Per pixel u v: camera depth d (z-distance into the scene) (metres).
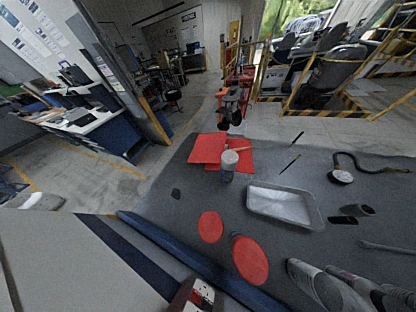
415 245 0.267
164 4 6.712
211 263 0.288
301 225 0.299
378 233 0.291
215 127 2.254
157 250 0.285
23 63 1.489
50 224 0.204
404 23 3.032
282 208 0.358
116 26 4.886
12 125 3.176
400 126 1.494
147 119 1.574
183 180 0.511
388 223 0.301
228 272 0.280
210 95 3.554
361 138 1.472
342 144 1.460
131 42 5.580
